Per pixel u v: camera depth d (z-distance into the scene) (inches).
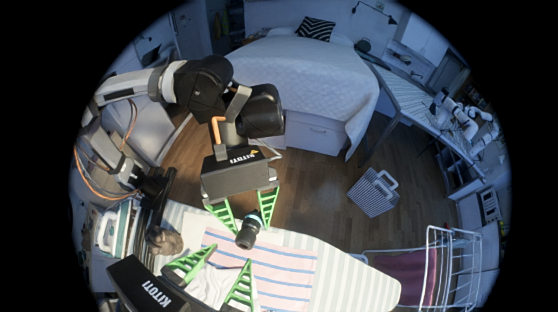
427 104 39.78
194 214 16.16
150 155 49.65
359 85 29.21
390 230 53.43
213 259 14.45
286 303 13.33
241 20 69.34
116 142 29.68
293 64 28.31
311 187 58.13
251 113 6.29
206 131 66.67
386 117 84.09
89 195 23.61
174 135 61.68
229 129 6.88
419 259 16.44
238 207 53.13
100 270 19.66
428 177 67.24
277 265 14.86
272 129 6.93
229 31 77.23
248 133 7.06
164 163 58.21
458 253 49.11
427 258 13.32
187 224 15.60
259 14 43.95
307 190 57.53
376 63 51.26
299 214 53.78
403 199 59.53
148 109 38.65
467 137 19.32
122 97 2.85
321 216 54.03
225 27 64.97
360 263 15.41
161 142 54.79
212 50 71.56
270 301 13.27
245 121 6.53
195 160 59.62
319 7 36.32
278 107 6.22
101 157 5.36
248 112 6.22
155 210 14.38
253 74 31.41
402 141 75.88
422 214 57.35
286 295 13.69
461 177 52.08
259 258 15.01
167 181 16.01
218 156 5.26
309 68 28.51
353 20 39.97
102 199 32.95
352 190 53.18
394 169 65.76
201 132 66.35
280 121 6.69
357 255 41.00
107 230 28.46
